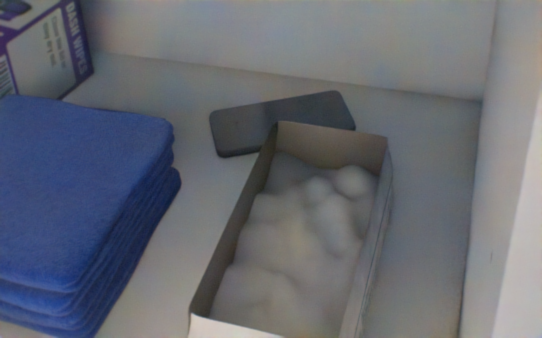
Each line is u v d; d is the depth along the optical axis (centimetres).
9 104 69.2
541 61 18.1
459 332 55.8
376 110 78.9
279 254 58.4
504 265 21.5
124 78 85.6
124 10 86.4
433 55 78.4
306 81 83.7
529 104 20.0
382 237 61.0
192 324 48.7
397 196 68.2
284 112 77.5
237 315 53.6
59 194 58.9
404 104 79.5
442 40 77.1
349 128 75.0
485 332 25.9
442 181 69.6
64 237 55.0
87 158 62.3
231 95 82.1
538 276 21.1
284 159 66.9
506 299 21.9
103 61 88.8
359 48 80.4
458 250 62.6
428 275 60.6
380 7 77.0
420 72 79.9
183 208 68.0
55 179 60.3
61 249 54.0
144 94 82.9
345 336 48.3
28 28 75.3
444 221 65.4
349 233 59.8
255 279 56.2
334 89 82.3
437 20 76.0
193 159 73.5
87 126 66.0
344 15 78.7
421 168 71.2
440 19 75.8
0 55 72.6
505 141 29.0
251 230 59.6
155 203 65.1
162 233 65.5
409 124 76.7
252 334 47.5
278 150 67.2
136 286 60.8
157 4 84.7
